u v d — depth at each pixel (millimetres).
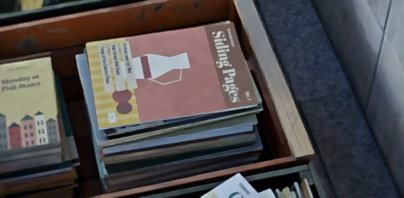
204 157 1615
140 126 1505
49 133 1561
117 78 1563
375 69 2258
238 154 1652
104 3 1732
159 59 1592
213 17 1804
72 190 1669
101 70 1575
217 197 1401
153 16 1757
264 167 1494
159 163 1597
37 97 1611
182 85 1555
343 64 2497
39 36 1717
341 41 2476
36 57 1761
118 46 1611
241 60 1593
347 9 2374
